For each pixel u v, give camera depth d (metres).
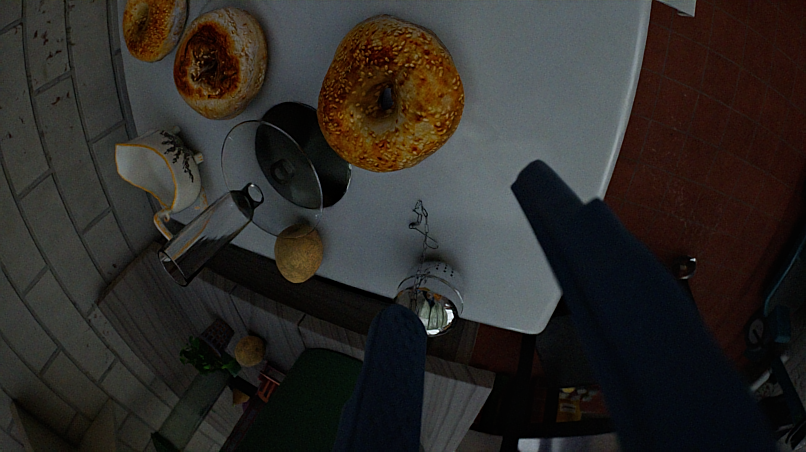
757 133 0.629
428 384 0.333
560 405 1.613
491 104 0.182
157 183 0.294
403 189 0.237
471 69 0.174
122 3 0.205
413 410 0.080
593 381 1.297
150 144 0.238
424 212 0.243
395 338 0.096
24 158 0.186
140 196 0.420
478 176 0.212
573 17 0.136
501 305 0.271
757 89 0.554
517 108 0.178
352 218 0.270
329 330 0.352
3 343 0.144
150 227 0.453
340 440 0.069
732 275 0.935
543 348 1.262
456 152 0.208
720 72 0.609
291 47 0.198
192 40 0.178
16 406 0.133
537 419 1.487
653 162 0.879
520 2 0.142
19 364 0.169
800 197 0.606
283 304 0.376
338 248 0.297
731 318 1.034
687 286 0.870
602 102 0.157
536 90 0.168
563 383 1.369
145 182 0.282
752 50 0.496
